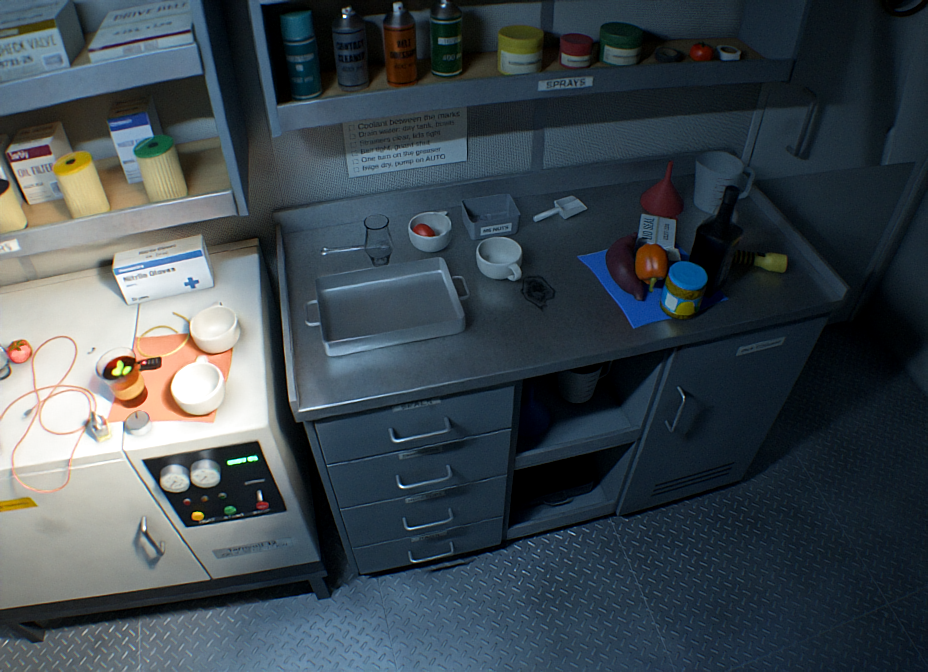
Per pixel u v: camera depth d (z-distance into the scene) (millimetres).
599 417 1786
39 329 1433
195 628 1791
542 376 1892
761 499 2103
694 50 1445
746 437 1879
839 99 1832
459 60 1359
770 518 2050
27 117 1290
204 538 1482
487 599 1885
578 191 1809
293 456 1568
